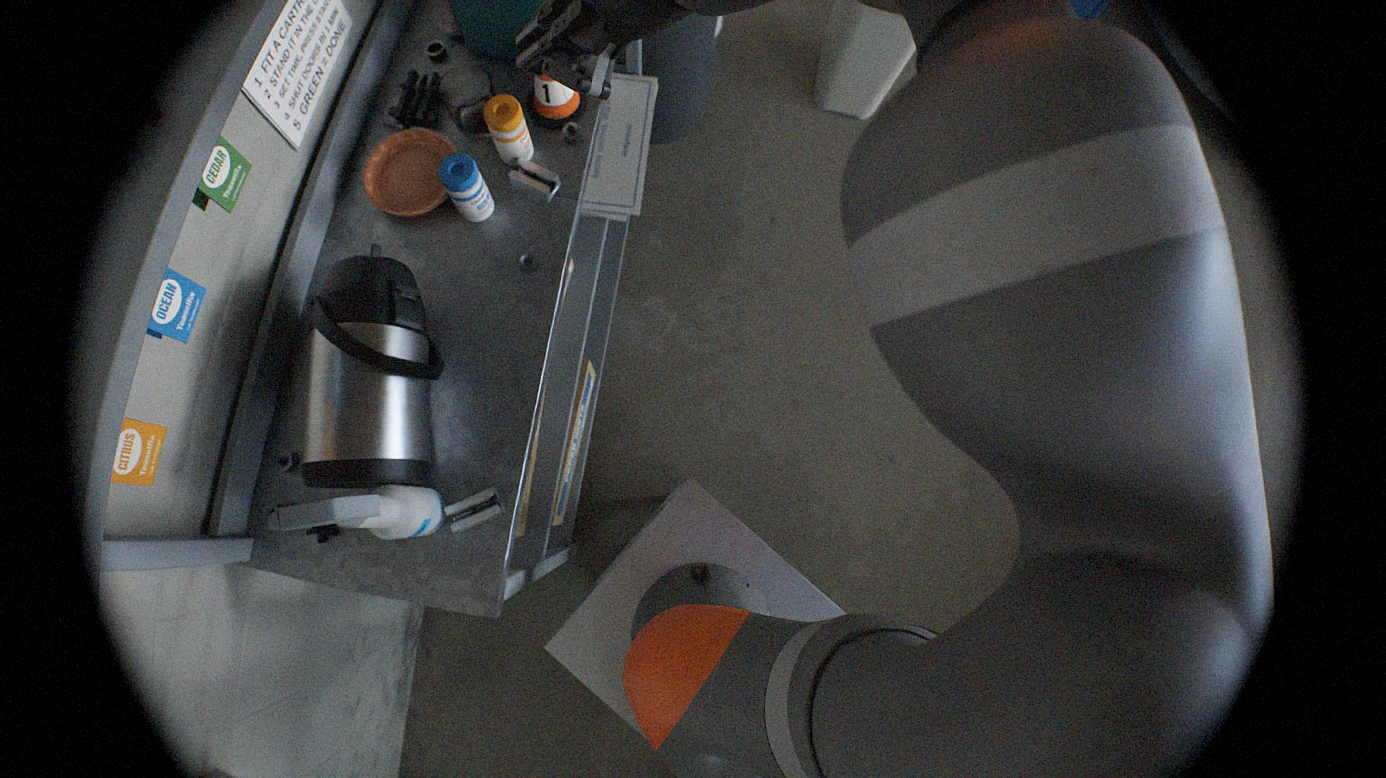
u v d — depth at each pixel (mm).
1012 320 156
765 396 1752
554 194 859
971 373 171
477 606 739
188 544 602
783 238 1858
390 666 1362
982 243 157
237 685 767
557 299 828
